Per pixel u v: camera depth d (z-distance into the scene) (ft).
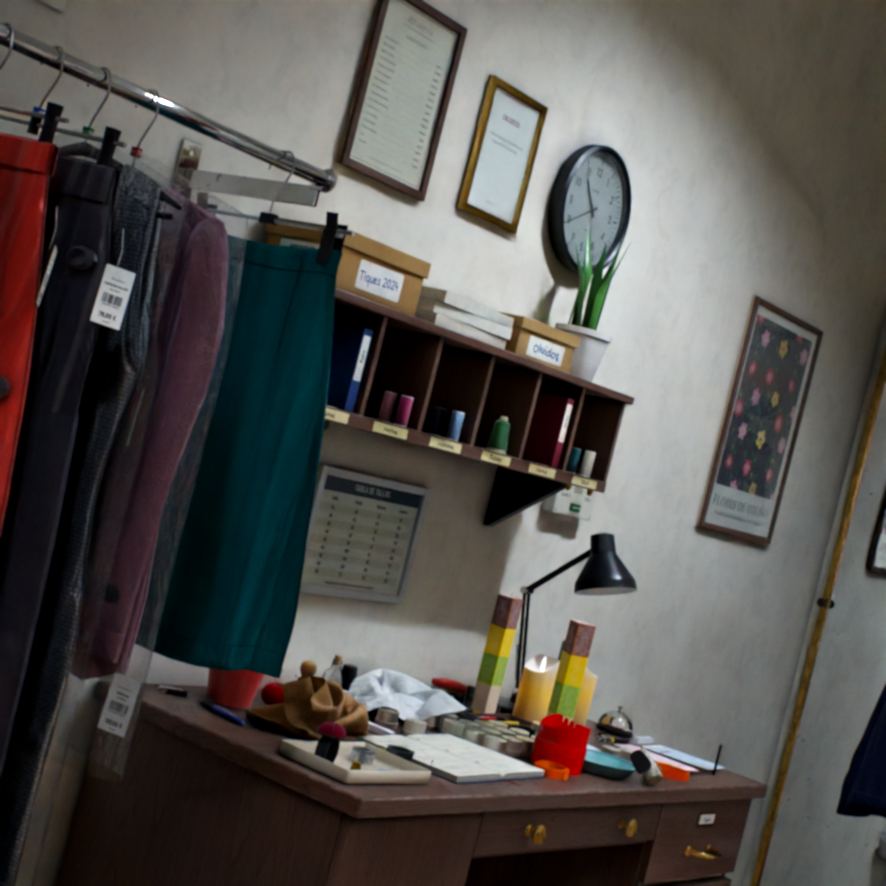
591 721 12.031
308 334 7.409
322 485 9.791
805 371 14.839
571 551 12.283
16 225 6.049
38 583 6.078
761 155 13.434
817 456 15.455
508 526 11.548
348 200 9.561
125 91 6.832
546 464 10.731
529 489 11.103
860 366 15.839
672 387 13.012
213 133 7.273
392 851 7.926
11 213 6.090
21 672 6.060
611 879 10.262
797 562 15.563
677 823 10.341
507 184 10.721
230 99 8.673
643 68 11.780
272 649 7.336
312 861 7.705
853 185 14.928
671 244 12.570
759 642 15.235
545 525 11.927
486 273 10.764
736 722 15.177
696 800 10.334
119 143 6.211
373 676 10.196
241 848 7.981
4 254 6.078
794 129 13.804
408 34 9.663
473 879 10.874
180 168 8.464
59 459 6.111
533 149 10.825
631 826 9.646
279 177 9.075
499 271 10.874
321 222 9.415
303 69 9.060
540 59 10.778
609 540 11.185
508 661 11.888
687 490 13.544
